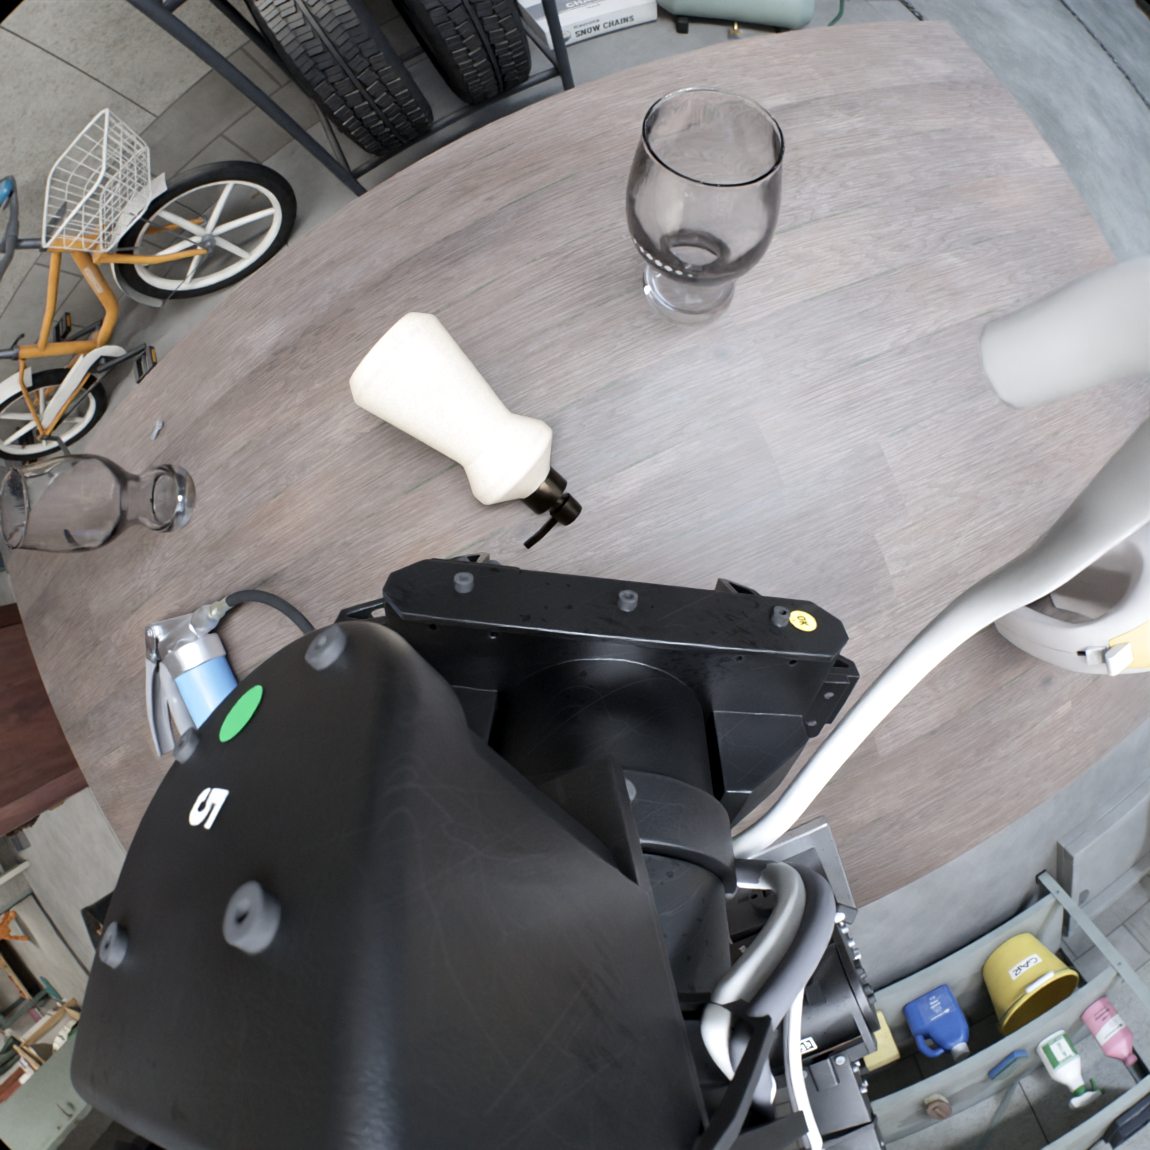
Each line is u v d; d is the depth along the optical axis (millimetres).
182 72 603
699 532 392
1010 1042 683
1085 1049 625
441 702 52
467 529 411
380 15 753
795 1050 214
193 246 1115
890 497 372
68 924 1759
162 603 458
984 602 70
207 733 66
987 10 707
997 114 294
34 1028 1601
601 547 402
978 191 317
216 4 437
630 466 391
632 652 135
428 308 390
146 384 428
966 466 360
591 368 384
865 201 337
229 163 724
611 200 362
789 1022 228
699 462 385
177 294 988
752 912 363
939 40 284
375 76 568
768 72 324
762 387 372
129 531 453
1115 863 1026
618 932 55
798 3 710
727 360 372
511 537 408
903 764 399
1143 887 927
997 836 1102
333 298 396
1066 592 338
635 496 394
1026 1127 536
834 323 358
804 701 145
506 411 345
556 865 52
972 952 1023
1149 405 319
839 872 403
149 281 882
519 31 582
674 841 97
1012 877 1112
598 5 834
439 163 369
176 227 833
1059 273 317
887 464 369
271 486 425
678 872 96
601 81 343
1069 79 710
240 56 662
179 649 396
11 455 998
